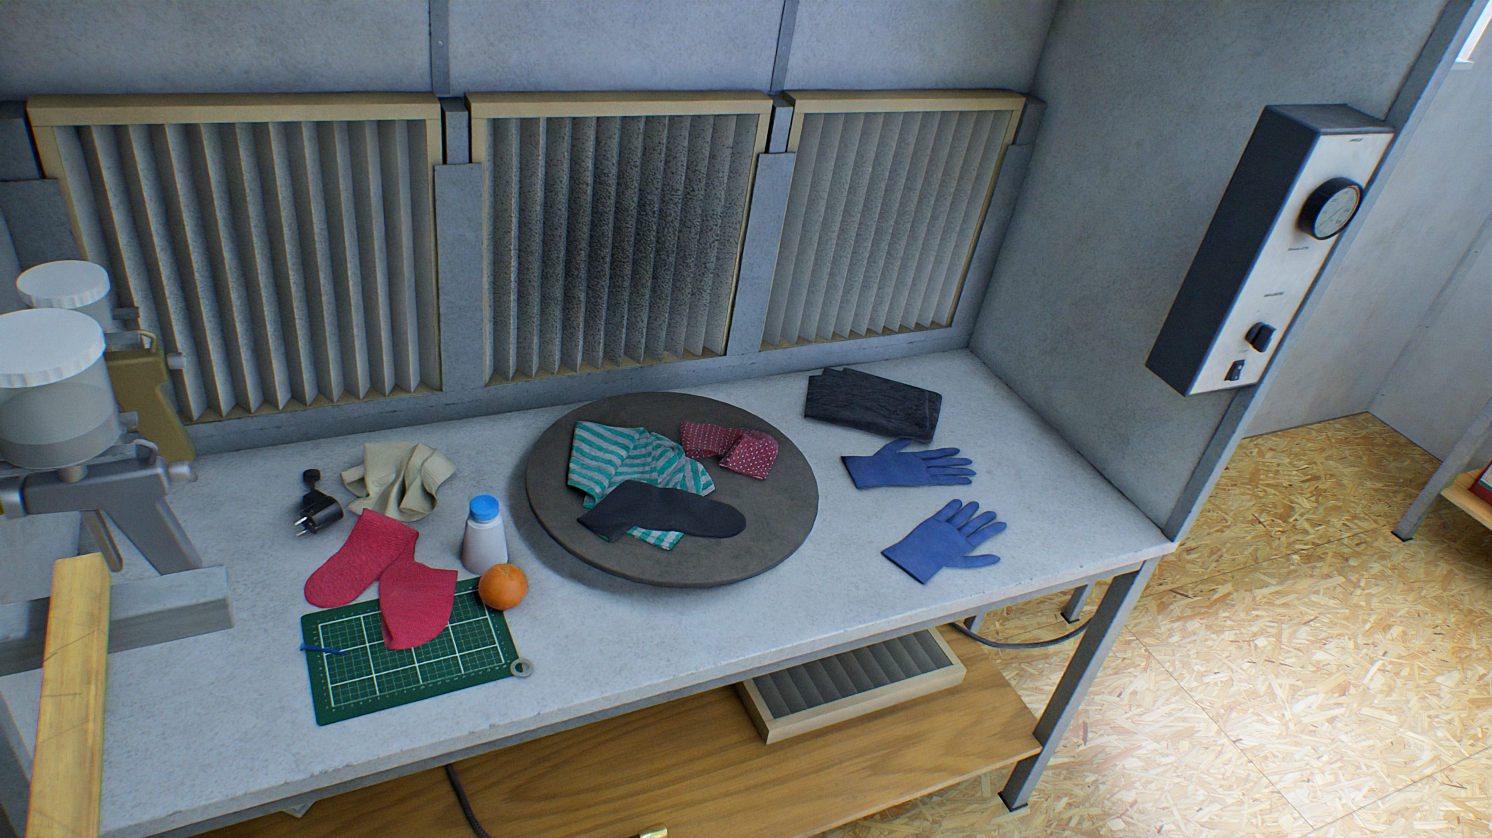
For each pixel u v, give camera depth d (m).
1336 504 3.195
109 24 1.158
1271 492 3.196
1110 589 1.751
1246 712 2.423
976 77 1.731
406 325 1.504
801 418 1.775
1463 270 3.353
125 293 1.318
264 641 1.228
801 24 1.530
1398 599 2.856
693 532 1.394
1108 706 2.375
